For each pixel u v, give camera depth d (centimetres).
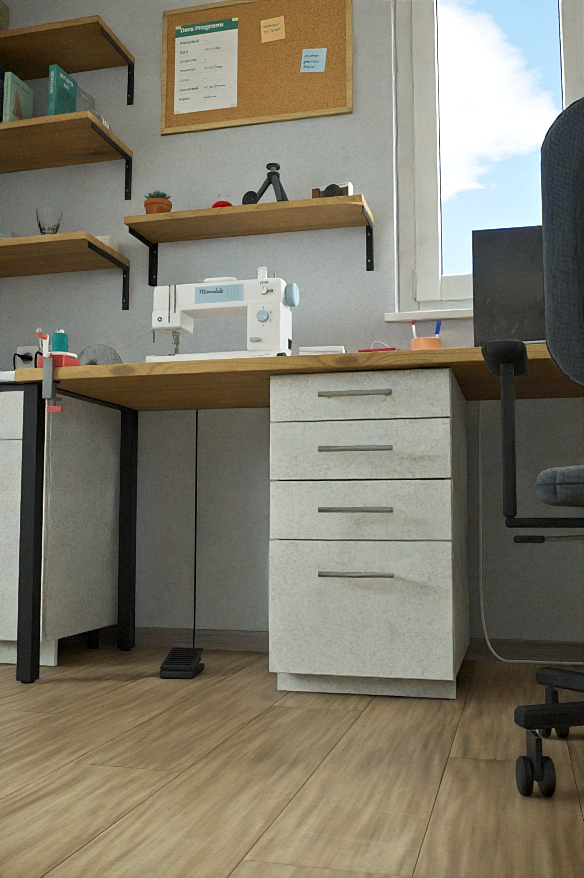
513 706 177.7
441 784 125.4
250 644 253.0
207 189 269.8
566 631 232.3
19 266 272.8
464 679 207.9
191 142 272.6
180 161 273.0
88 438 245.1
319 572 183.5
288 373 194.4
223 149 269.6
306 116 261.8
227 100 269.3
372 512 182.1
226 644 254.8
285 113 264.1
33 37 263.5
